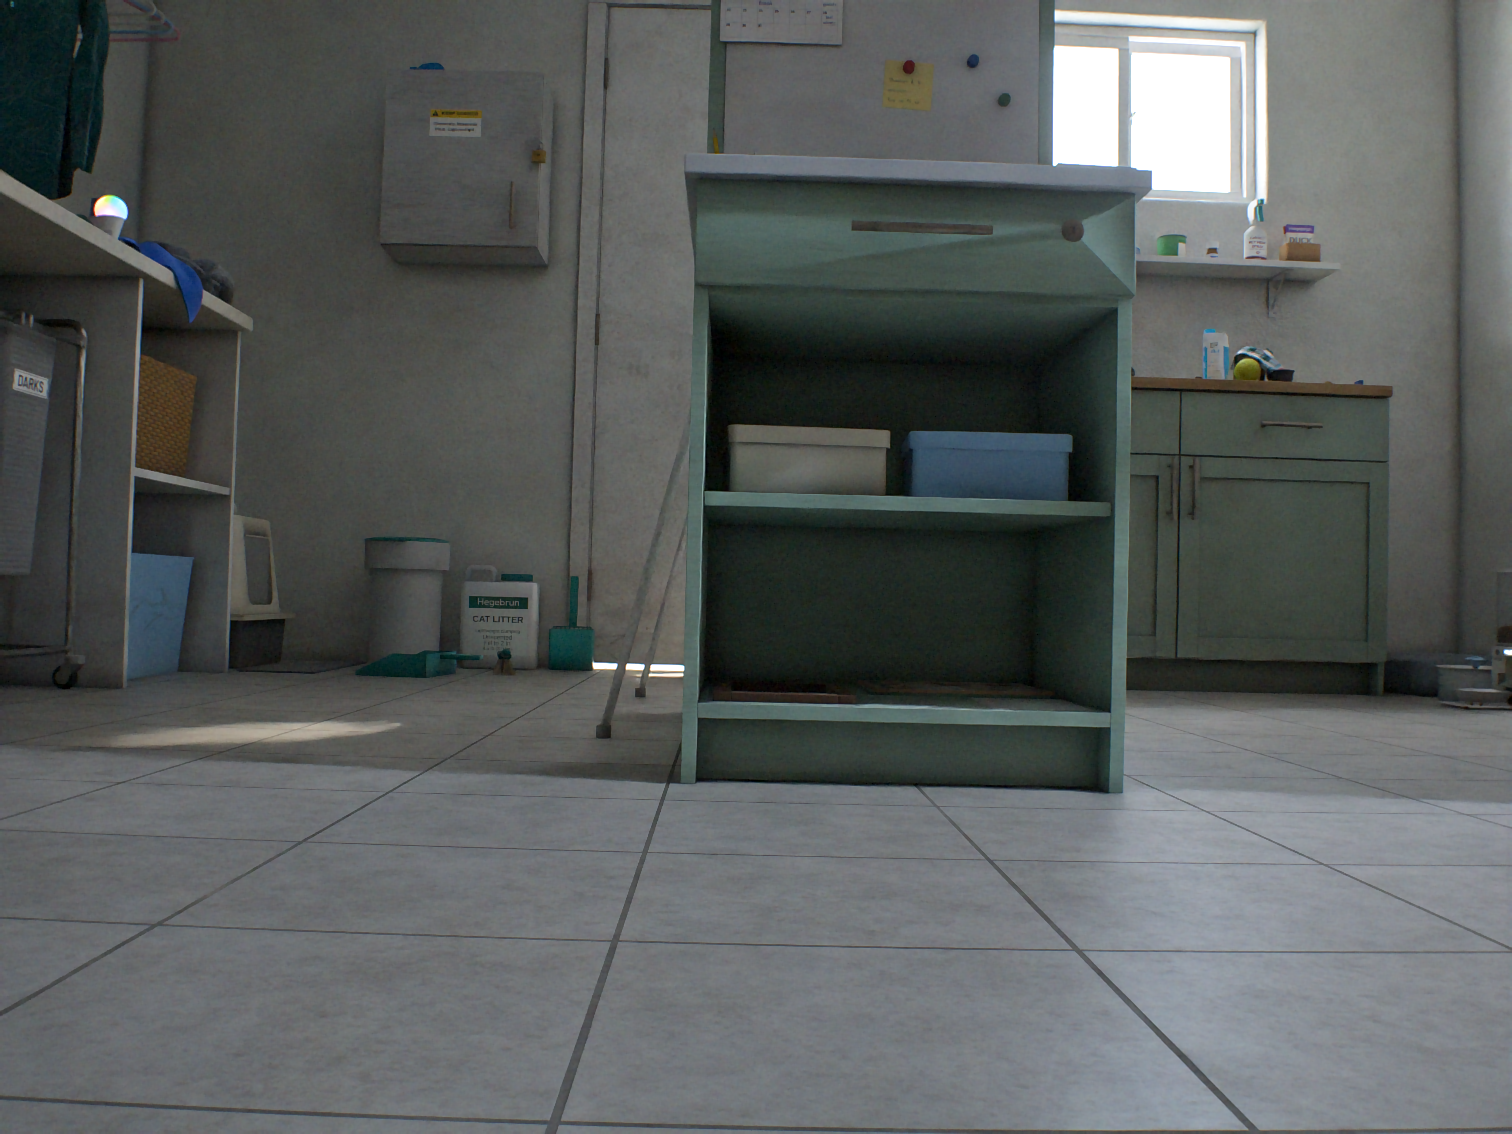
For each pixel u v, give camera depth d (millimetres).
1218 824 1393
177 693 2682
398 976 772
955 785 1654
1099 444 1699
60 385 2776
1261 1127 572
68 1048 627
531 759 1803
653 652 2958
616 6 4083
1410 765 1960
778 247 1607
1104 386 1681
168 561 3166
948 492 1689
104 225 2725
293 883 1005
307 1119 556
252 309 4046
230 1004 707
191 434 3355
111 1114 551
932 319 1734
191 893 959
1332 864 1180
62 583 2766
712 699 1676
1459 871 1153
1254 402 3587
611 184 4068
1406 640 4056
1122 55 4194
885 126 2052
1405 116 4097
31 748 1738
